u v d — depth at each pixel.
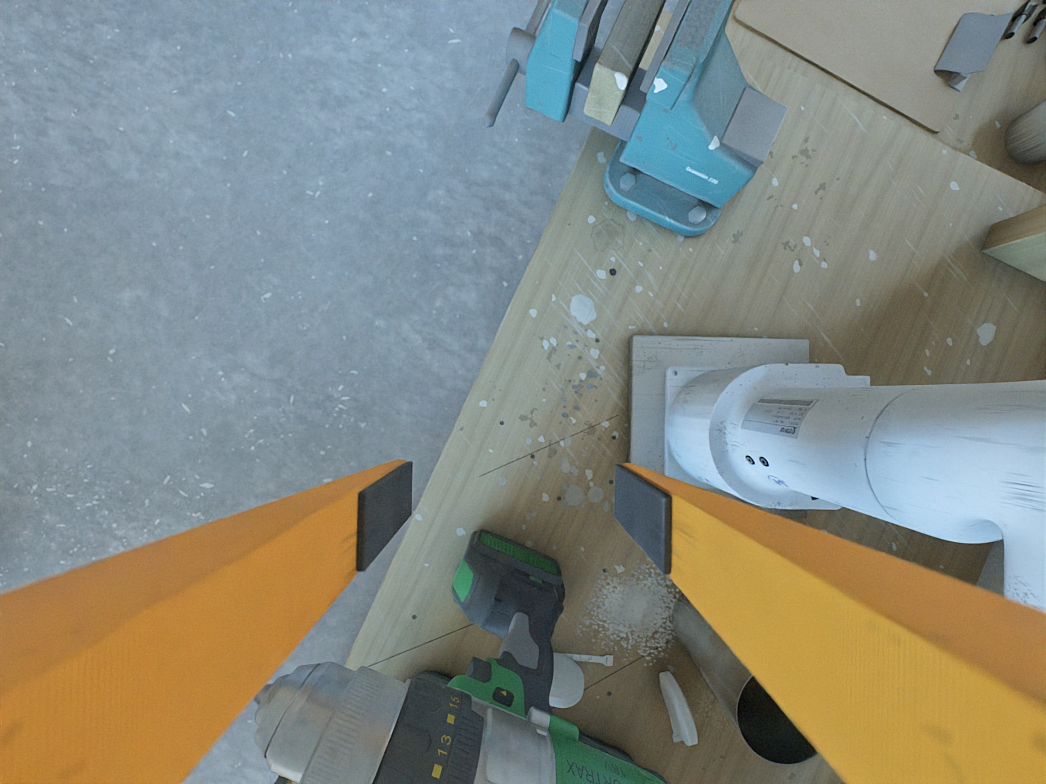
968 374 0.362
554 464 0.352
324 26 1.209
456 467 0.350
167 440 1.184
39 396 1.176
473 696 0.182
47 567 1.171
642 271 0.356
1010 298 0.364
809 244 0.360
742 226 0.359
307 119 1.205
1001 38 0.429
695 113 0.264
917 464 0.147
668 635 0.353
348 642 1.191
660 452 0.341
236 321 1.193
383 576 1.196
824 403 0.202
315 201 1.203
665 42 0.227
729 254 0.358
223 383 1.190
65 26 1.189
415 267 1.208
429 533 0.349
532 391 0.352
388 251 1.207
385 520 0.077
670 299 0.356
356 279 1.203
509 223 1.217
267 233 1.198
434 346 1.207
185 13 1.199
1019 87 0.429
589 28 0.232
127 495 1.179
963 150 0.427
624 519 0.091
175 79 1.196
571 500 0.352
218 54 1.200
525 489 0.351
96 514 1.176
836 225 0.361
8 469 1.171
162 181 1.192
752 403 0.260
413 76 1.214
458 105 1.217
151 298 1.187
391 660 0.347
